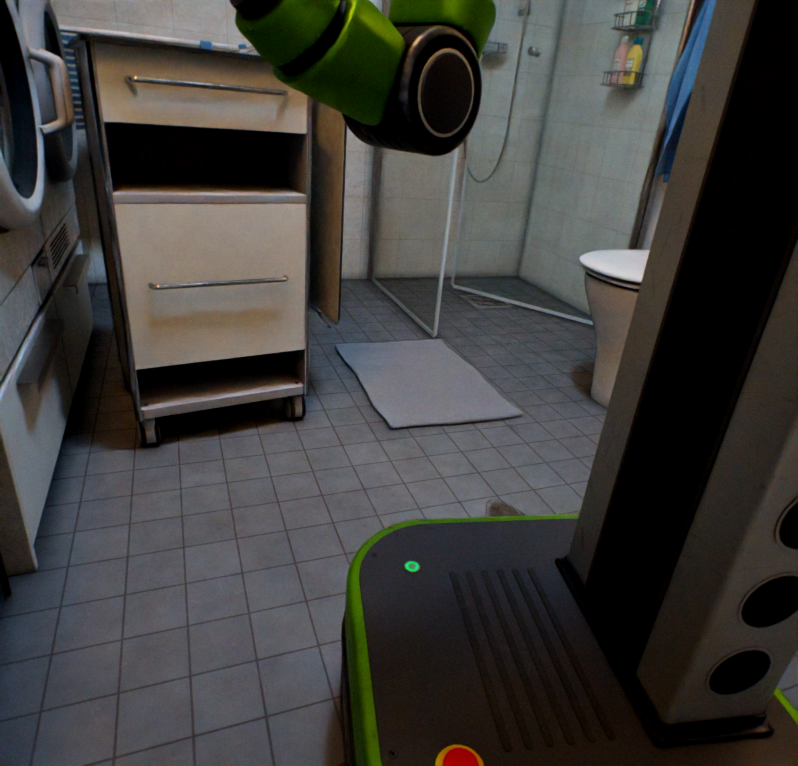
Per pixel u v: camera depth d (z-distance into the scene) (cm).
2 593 99.1
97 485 129.9
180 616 99.9
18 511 99.9
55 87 117.9
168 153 152.2
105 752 78.8
